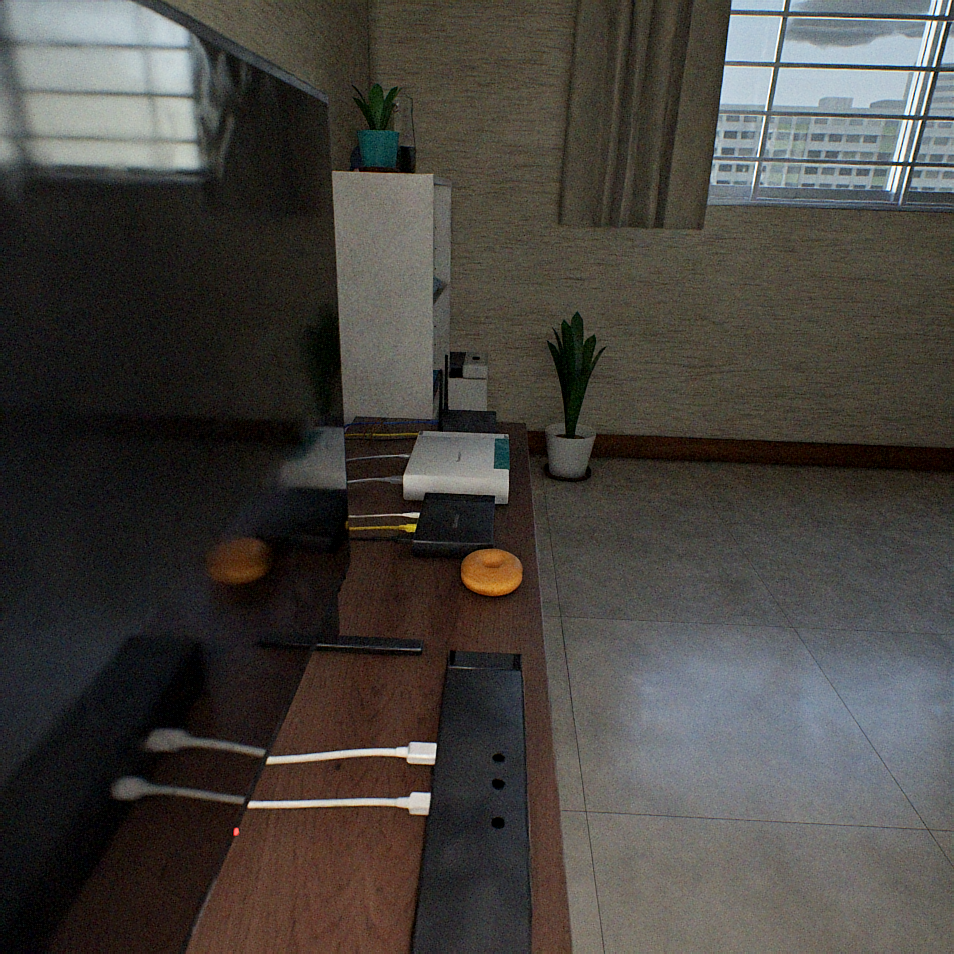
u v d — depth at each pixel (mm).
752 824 1180
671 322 2631
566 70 2320
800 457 2810
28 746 281
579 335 2540
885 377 2682
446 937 477
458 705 695
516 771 617
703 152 2292
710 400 2744
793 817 1196
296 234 614
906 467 2810
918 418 2741
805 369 2682
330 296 745
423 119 2393
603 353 2687
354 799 618
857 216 2462
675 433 2803
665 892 1059
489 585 971
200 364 428
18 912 279
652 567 1998
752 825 1178
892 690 1520
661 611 1785
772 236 2499
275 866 586
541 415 2794
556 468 2602
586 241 2529
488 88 2349
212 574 460
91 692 324
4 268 256
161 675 393
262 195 524
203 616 448
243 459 508
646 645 1646
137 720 368
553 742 730
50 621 292
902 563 2067
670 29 2127
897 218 2460
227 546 484
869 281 2546
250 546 530
